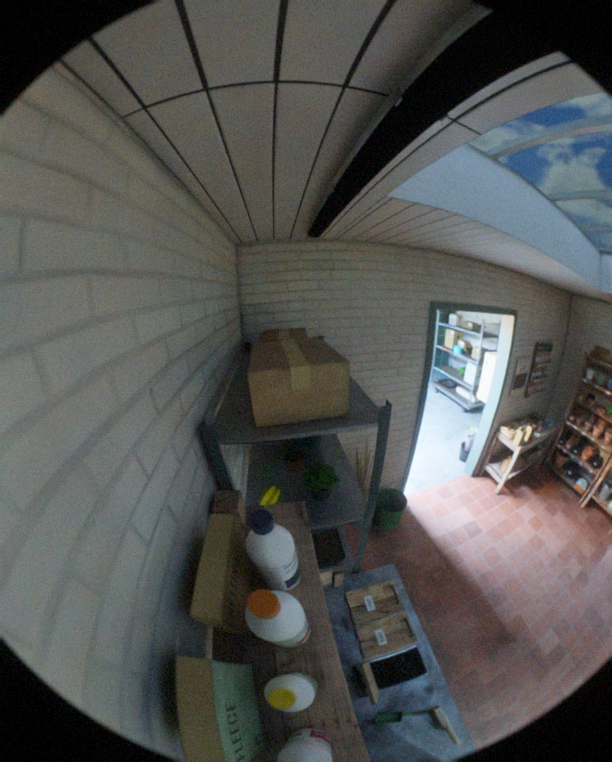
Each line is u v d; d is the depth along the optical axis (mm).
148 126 153
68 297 146
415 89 113
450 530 1825
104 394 217
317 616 302
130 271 271
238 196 558
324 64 104
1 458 53
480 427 2327
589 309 1521
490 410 2163
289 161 387
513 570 1133
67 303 146
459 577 1304
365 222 915
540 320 1811
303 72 119
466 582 1232
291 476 997
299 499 868
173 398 433
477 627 779
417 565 1544
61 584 59
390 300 1492
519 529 1526
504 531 1586
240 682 121
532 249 766
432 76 79
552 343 1946
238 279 1294
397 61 81
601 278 892
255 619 180
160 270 370
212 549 310
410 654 471
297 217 841
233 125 225
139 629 112
